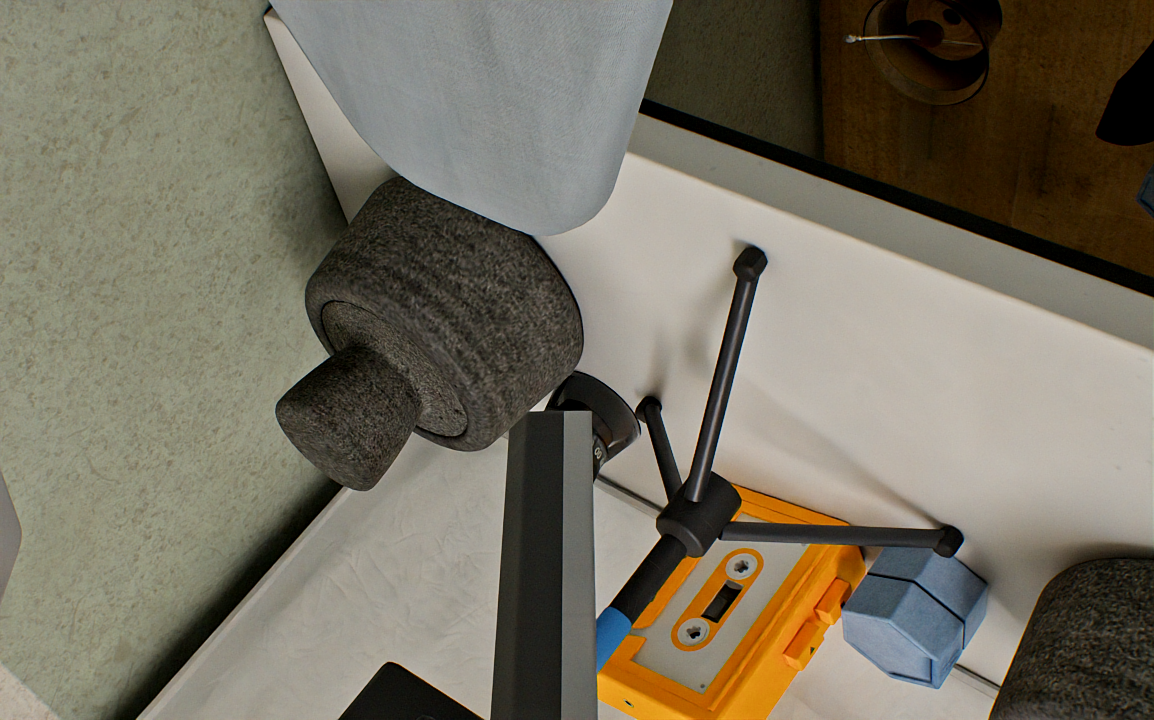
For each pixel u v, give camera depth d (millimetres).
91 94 641
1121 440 517
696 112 1081
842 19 1138
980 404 555
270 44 713
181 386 763
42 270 659
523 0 382
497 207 474
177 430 775
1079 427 527
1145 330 481
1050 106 1068
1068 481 555
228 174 727
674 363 687
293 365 830
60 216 655
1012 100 1087
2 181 623
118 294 702
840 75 1185
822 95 1217
